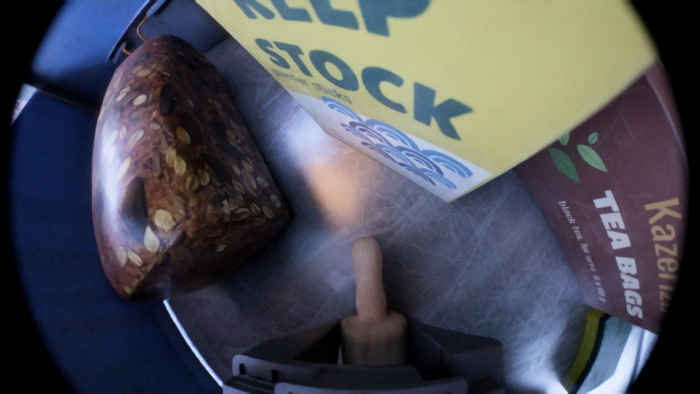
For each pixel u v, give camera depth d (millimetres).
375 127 84
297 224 160
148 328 144
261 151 179
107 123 72
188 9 156
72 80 163
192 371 145
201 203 79
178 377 125
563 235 95
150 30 153
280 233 163
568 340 84
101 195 65
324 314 145
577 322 84
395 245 139
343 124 109
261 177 140
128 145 68
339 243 149
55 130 123
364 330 101
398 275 136
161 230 69
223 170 101
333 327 105
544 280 104
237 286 168
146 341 129
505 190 123
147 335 136
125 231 61
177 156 76
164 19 151
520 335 102
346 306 141
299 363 53
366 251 115
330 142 162
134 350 107
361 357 94
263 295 160
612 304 50
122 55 159
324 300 146
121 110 70
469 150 53
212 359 168
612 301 50
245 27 51
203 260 102
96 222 70
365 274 113
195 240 81
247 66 206
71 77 155
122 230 61
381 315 110
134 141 69
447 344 62
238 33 58
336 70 54
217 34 222
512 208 120
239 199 99
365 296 111
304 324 147
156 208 68
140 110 75
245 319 162
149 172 68
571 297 92
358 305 113
